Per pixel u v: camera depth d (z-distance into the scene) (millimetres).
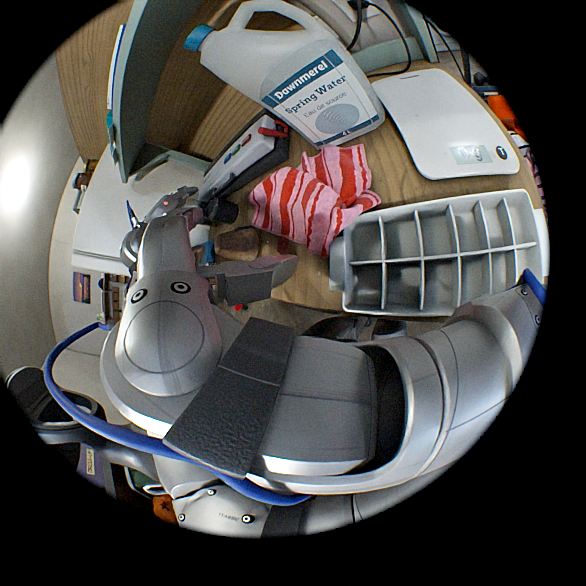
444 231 87
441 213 88
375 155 155
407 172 122
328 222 179
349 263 153
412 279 113
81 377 674
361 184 150
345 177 166
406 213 114
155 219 110
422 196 109
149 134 476
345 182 164
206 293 64
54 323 841
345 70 76
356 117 135
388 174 142
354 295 160
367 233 161
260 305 1652
